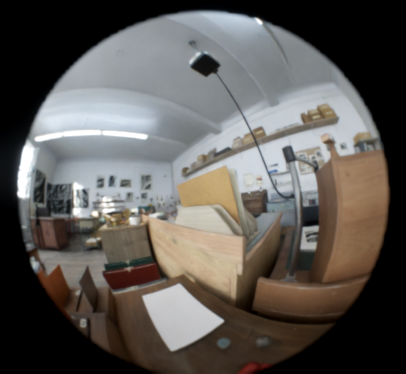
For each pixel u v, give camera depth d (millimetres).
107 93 843
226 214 348
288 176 1966
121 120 2075
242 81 1411
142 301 171
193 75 1284
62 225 972
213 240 276
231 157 3218
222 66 1031
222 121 3115
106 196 3720
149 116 2374
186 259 408
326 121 776
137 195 4881
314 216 1101
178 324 107
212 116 2854
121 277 412
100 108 1216
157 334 66
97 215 2072
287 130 1606
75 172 2448
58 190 1613
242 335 65
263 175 2475
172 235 487
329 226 106
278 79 1018
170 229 500
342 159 60
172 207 6206
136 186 4889
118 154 3914
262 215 765
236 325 99
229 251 234
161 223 607
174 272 547
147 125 2752
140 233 833
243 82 1438
